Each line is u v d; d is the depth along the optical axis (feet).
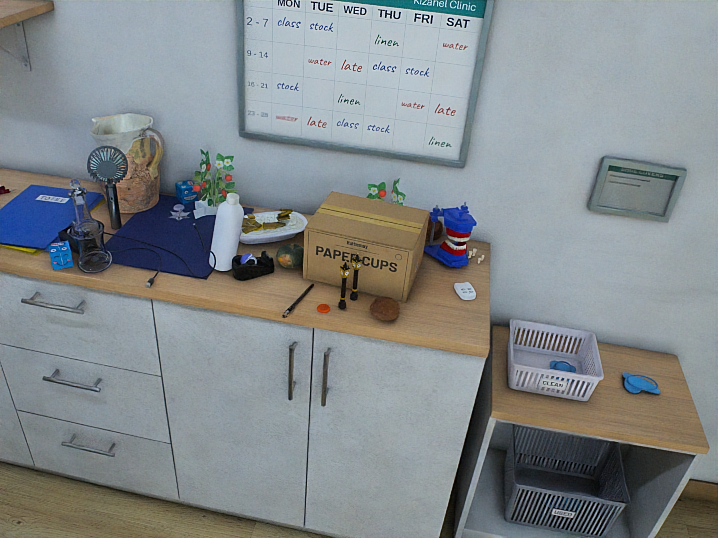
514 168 5.439
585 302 6.030
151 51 5.452
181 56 5.430
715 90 4.786
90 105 5.843
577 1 4.637
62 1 5.342
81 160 6.191
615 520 6.076
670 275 5.711
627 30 4.679
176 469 6.080
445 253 5.389
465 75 5.064
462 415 5.008
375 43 5.055
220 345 5.071
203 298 4.787
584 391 5.560
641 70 4.814
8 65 5.766
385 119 5.386
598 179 5.294
